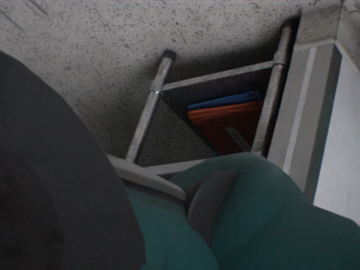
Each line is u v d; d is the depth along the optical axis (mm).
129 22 2296
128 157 2145
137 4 2213
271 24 2124
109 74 2566
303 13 2010
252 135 2229
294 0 2015
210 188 51
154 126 2771
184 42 2305
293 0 2016
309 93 1813
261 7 2076
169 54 2347
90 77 2614
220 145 2327
